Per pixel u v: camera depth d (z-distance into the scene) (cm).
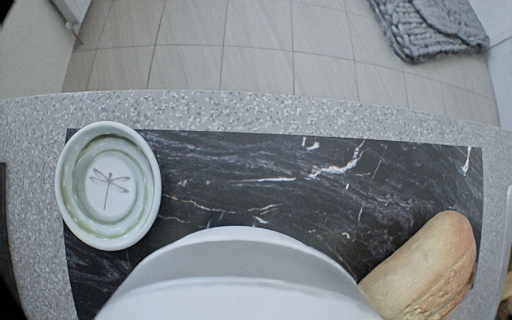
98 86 105.4
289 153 21.8
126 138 18.1
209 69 115.8
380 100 129.3
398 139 24.1
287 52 123.7
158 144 20.1
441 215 19.3
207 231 10.3
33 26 64.7
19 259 15.5
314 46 126.9
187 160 20.4
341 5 135.1
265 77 119.8
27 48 65.0
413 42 125.4
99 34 108.4
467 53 146.9
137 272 5.1
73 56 104.3
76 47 105.1
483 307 24.1
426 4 128.1
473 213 25.0
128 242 16.4
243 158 21.1
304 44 126.1
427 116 25.3
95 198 17.7
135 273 5.1
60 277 16.5
